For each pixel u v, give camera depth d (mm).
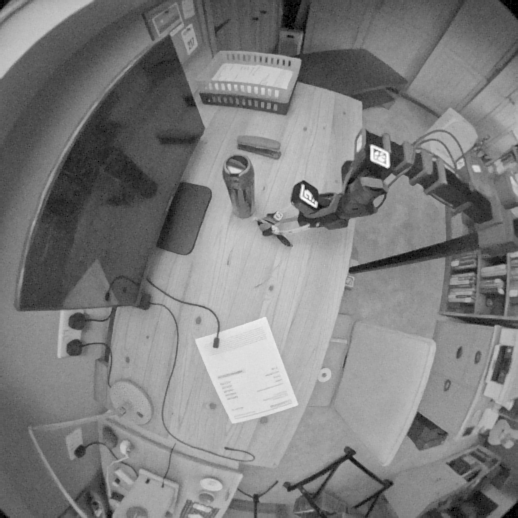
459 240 365
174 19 309
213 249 565
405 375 413
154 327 536
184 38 406
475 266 933
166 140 376
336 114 634
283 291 547
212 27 477
